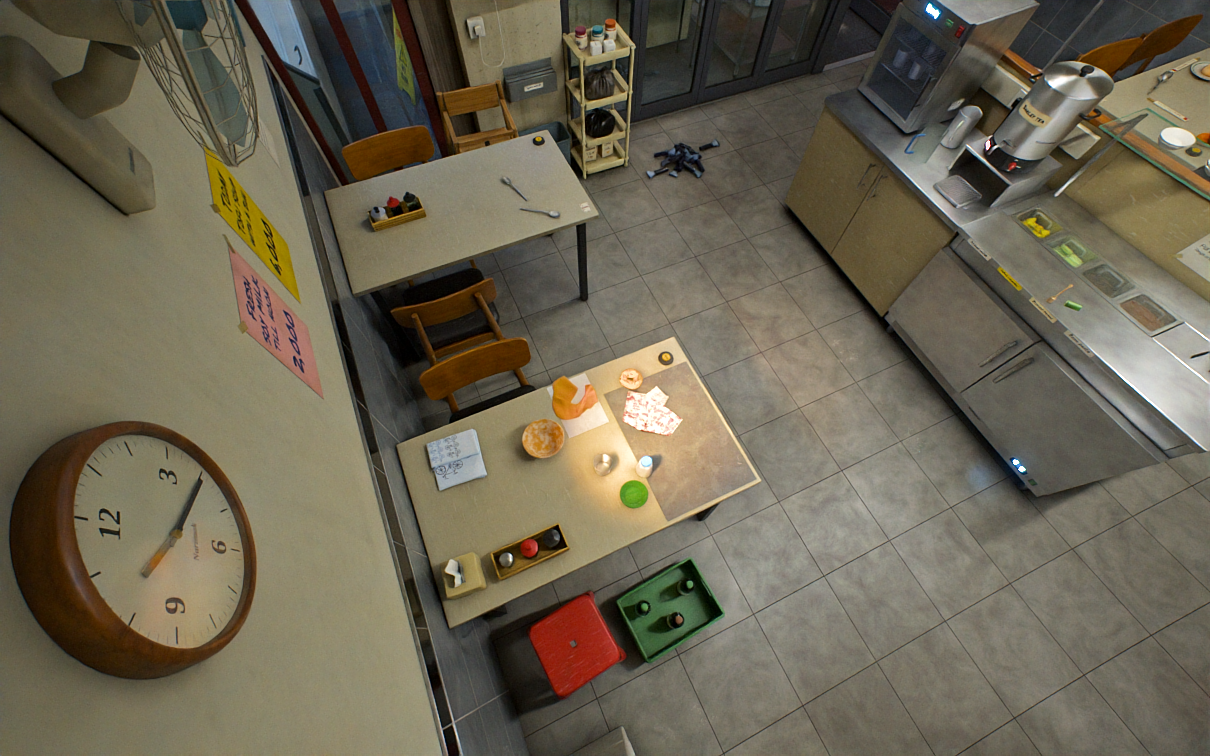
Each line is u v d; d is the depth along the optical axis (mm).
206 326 931
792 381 2941
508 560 1672
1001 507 2630
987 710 2221
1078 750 2174
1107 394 2105
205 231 1086
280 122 2252
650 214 3516
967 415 2759
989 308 2365
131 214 851
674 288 3227
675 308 3156
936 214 2470
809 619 2364
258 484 889
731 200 3599
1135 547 2559
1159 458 2002
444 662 1481
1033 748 2168
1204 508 2662
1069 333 2091
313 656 848
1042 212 2394
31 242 632
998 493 2664
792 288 3252
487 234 2430
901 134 2661
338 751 817
